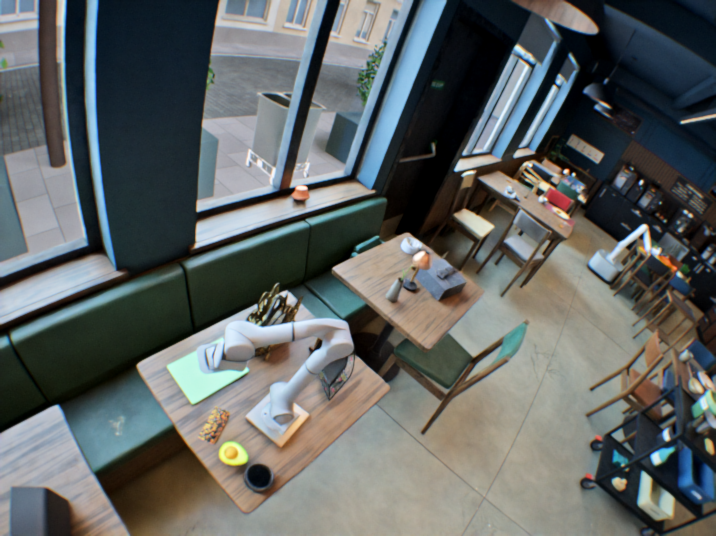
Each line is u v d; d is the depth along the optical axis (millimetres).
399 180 2894
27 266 930
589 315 3716
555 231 3240
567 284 4100
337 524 1464
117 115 793
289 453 993
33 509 491
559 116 5418
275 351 1259
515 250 3234
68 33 626
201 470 1455
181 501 1312
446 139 2877
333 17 1255
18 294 884
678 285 3690
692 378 1975
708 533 1750
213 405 1025
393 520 1549
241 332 721
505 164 4474
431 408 2154
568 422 2380
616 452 2008
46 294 933
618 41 3448
